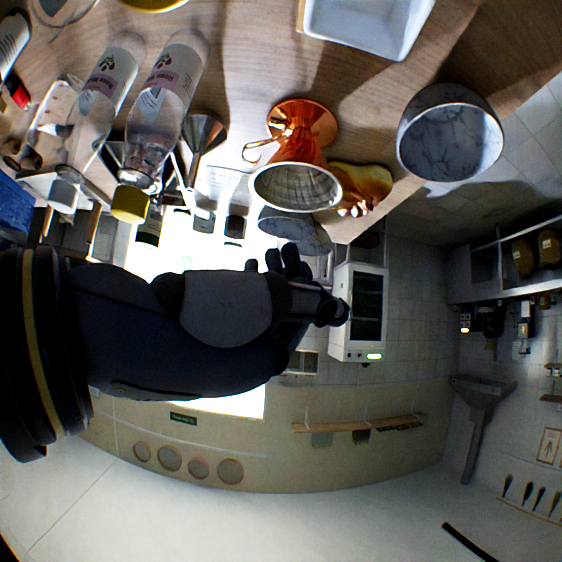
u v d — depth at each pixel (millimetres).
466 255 2652
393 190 428
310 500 2283
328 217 597
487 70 143
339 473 2543
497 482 1565
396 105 240
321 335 2790
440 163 258
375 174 355
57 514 559
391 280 3061
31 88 126
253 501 2154
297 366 2678
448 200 2010
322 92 244
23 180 331
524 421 1546
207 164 411
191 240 4280
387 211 517
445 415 2924
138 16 128
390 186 370
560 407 983
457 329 3170
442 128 238
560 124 624
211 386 81
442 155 254
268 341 104
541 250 1511
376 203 396
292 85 239
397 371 2889
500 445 1795
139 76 204
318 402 2659
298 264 166
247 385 95
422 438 2805
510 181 1402
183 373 71
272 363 103
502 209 1839
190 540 1292
